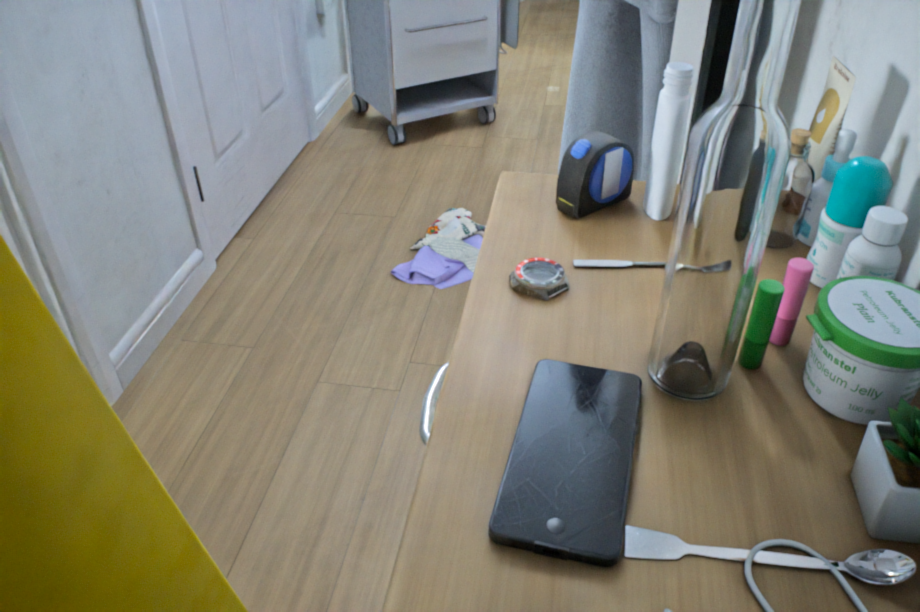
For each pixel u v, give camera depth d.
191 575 0.526
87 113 1.464
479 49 2.618
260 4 2.205
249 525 1.369
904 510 0.380
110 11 1.500
